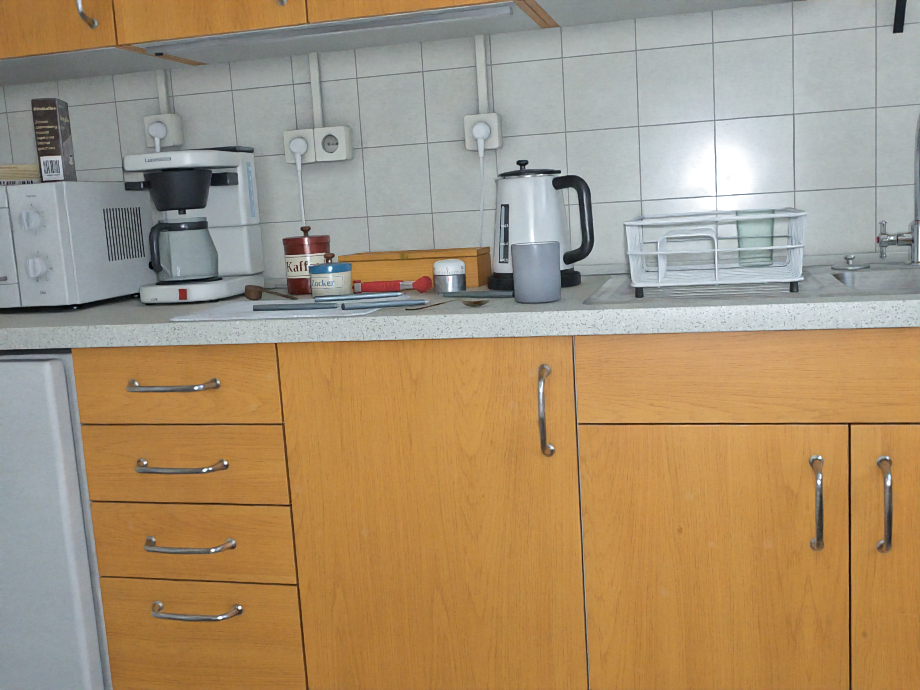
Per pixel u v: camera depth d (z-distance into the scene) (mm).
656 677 1549
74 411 1775
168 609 1761
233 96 2185
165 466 1715
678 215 1860
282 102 2158
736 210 1833
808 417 1427
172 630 1766
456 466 1578
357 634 1672
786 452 1443
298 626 1699
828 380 1412
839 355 1403
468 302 1565
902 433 1398
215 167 2008
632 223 1538
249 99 2177
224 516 1701
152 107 2239
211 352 1656
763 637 1496
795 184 1919
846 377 1405
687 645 1528
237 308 1763
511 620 1596
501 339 1525
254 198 2139
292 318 1577
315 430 1631
